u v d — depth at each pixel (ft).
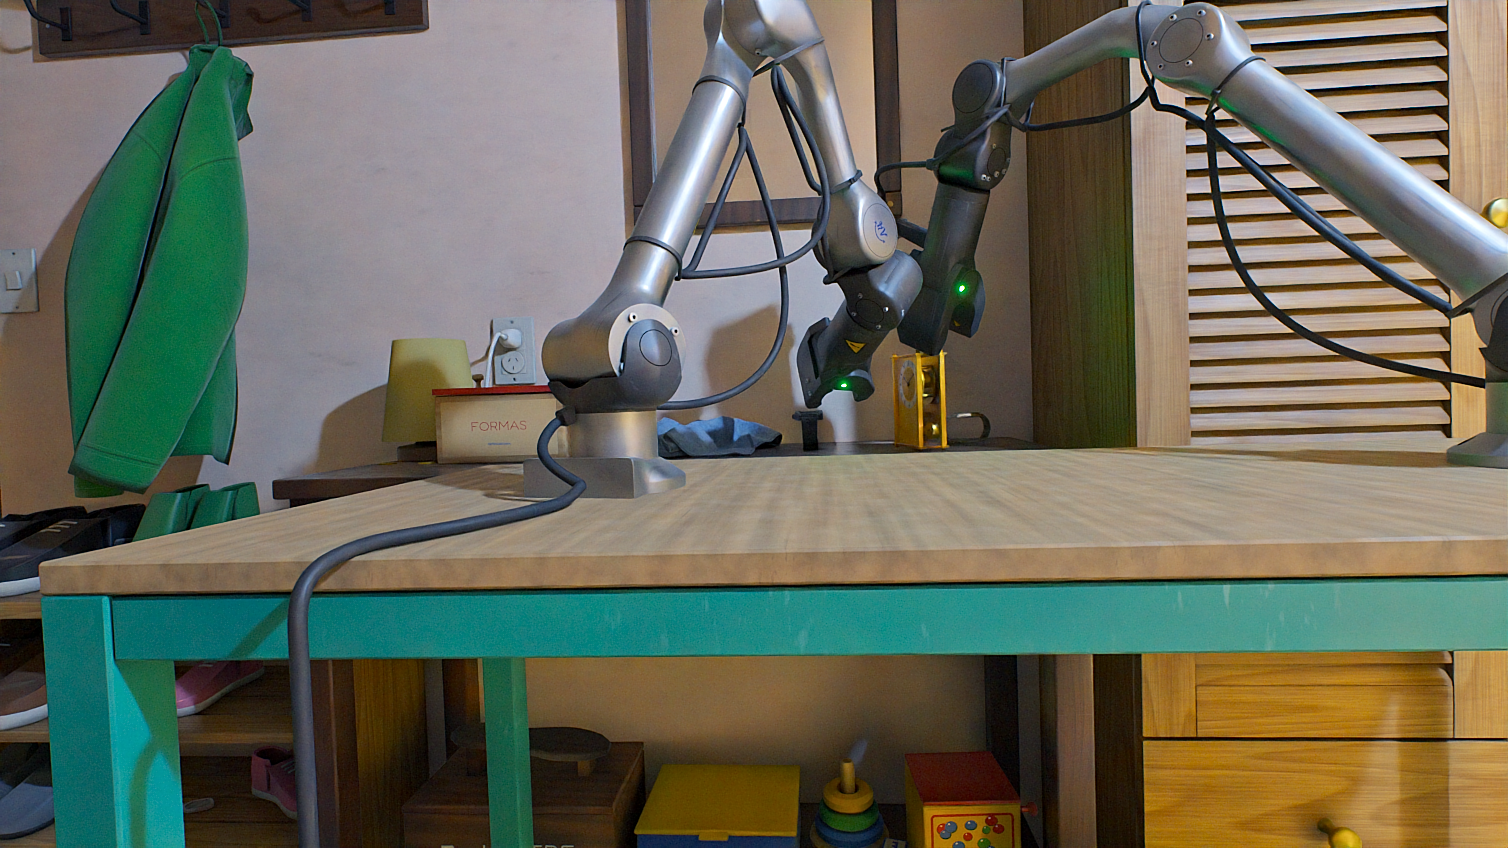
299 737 0.959
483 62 4.101
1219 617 0.967
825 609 1.006
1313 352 2.587
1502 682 2.566
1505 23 2.498
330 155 4.190
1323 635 0.958
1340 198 1.875
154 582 1.073
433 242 4.157
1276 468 1.708
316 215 4.208
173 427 3.445
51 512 4.170
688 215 1.845
